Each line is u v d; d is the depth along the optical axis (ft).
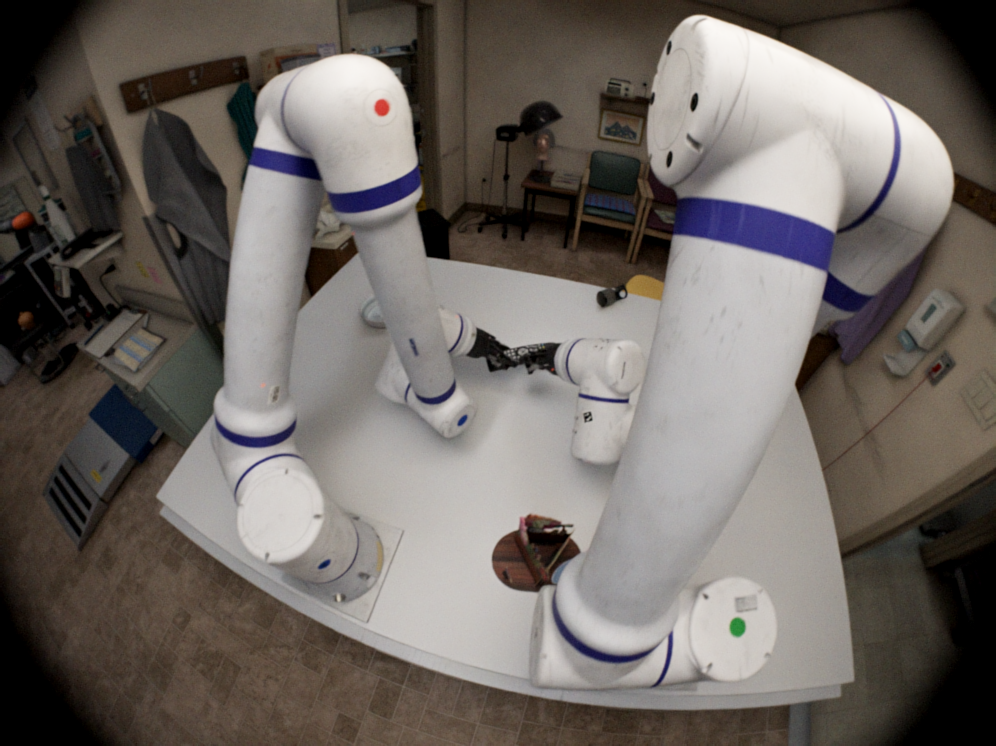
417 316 1.622
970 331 1.760
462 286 4.357
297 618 3.508
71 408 5.168
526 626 1.885
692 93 0.465
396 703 2.932
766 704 1.322
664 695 1.508
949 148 1.768
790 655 1.522
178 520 2.073
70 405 5.222
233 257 1.259
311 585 1.753
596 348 2.080
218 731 2.163
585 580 1.070
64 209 2.288
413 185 1.168
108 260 3.150
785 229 0.482
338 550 1.591
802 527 2.223
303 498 1.486
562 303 4.189
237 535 2.097
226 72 2.453
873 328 3.204
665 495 0.762
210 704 2.381
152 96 1.762
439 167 8.929
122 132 1.722
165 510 2.102
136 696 2.066
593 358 2.061
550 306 4.137
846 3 2.472
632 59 7.101
